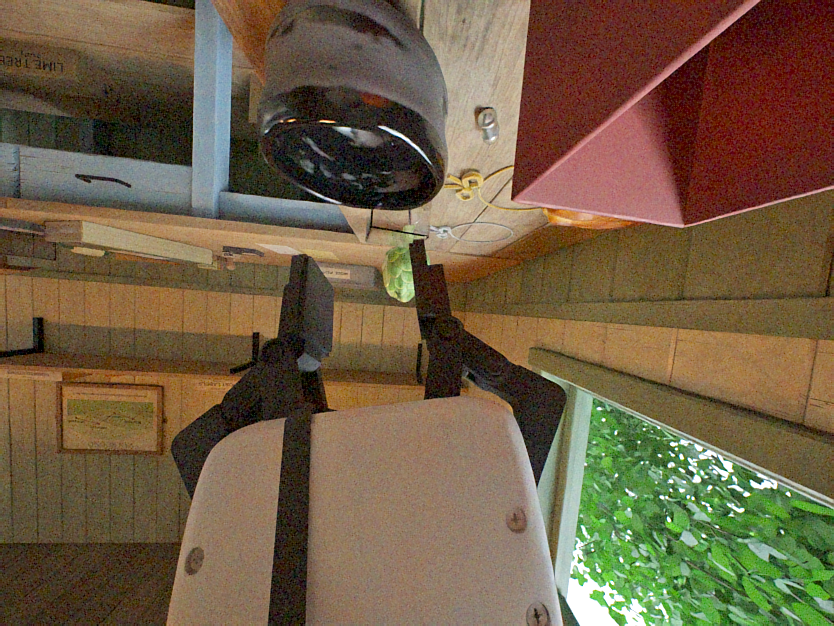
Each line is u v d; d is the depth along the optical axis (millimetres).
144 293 1336
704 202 126
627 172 127
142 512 1417
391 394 1491
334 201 220
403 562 60
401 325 1467
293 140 182
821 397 225
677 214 133
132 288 1329
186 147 1307
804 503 683
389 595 58
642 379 390
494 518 64
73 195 695
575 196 124
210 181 709
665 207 131
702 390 314
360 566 60
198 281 1354
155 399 1369
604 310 465
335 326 1434
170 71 918
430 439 73
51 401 1335
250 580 61
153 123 1218
